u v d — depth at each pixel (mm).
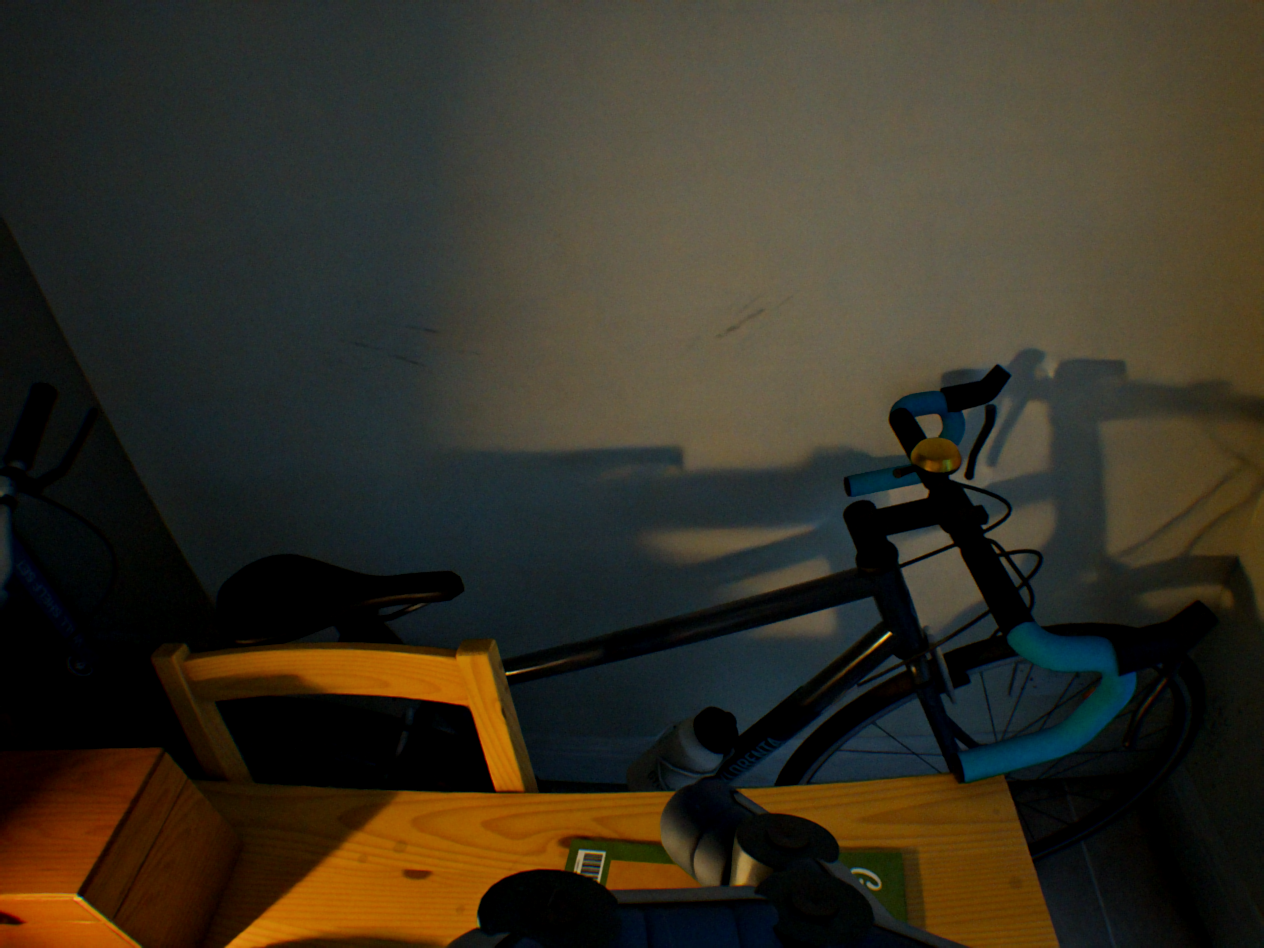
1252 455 915
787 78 754
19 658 788
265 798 688
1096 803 1262
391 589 732
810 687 851
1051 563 1063
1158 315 833
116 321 1034
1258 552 953
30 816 509
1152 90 698
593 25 747
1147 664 518
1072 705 1230
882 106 756
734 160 811
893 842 574
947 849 559
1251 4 637
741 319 917
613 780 1482
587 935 65
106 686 887
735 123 788
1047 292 841
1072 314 851
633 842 611
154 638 1861
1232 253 776
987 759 587
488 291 938
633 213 860
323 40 781
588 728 1420
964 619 1145
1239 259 778
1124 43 678
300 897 591
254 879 609
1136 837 1188
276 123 842
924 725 1300
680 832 109
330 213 902
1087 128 731
